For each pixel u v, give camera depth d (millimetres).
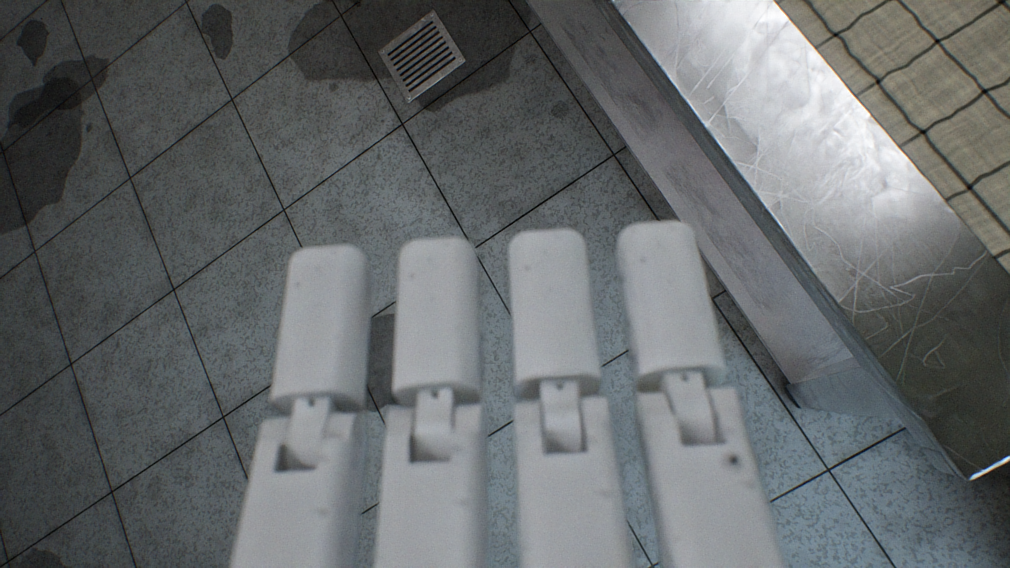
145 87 1545
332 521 95
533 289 115
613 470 98
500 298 1194
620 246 122
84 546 1371
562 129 1214
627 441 1085
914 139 294
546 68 1245
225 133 1450
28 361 1506
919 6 303
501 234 1215
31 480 1443
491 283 1204
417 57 1333
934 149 291
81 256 1513
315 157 1367
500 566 1111
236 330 1352
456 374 108
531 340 110
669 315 111
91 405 1430
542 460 98
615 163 1173
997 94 287
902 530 951
